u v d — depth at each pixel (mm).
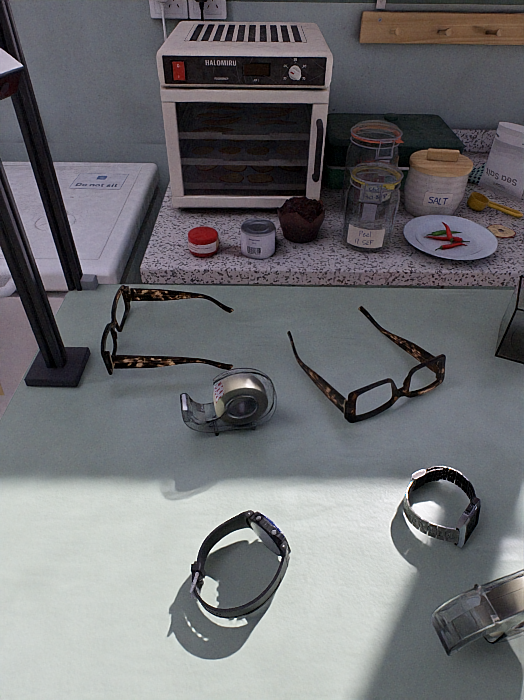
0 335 990
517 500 471
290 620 389
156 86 1217
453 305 707
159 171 1358
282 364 610
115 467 495
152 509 460
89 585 408
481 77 1204
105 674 360
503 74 1199
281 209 922
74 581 410
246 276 873
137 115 1262
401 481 486
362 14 1106
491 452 513
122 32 1142
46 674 360
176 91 859
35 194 1119
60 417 543
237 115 1048
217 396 497
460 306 705
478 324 674
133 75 1201
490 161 1080
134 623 386
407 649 375
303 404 561
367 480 486
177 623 387
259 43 872
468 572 419
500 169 1064
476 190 1125
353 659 369
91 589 405
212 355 621
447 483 485
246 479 486
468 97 1234
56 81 1210
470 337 653
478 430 535
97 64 1185
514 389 582
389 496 473
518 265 884
